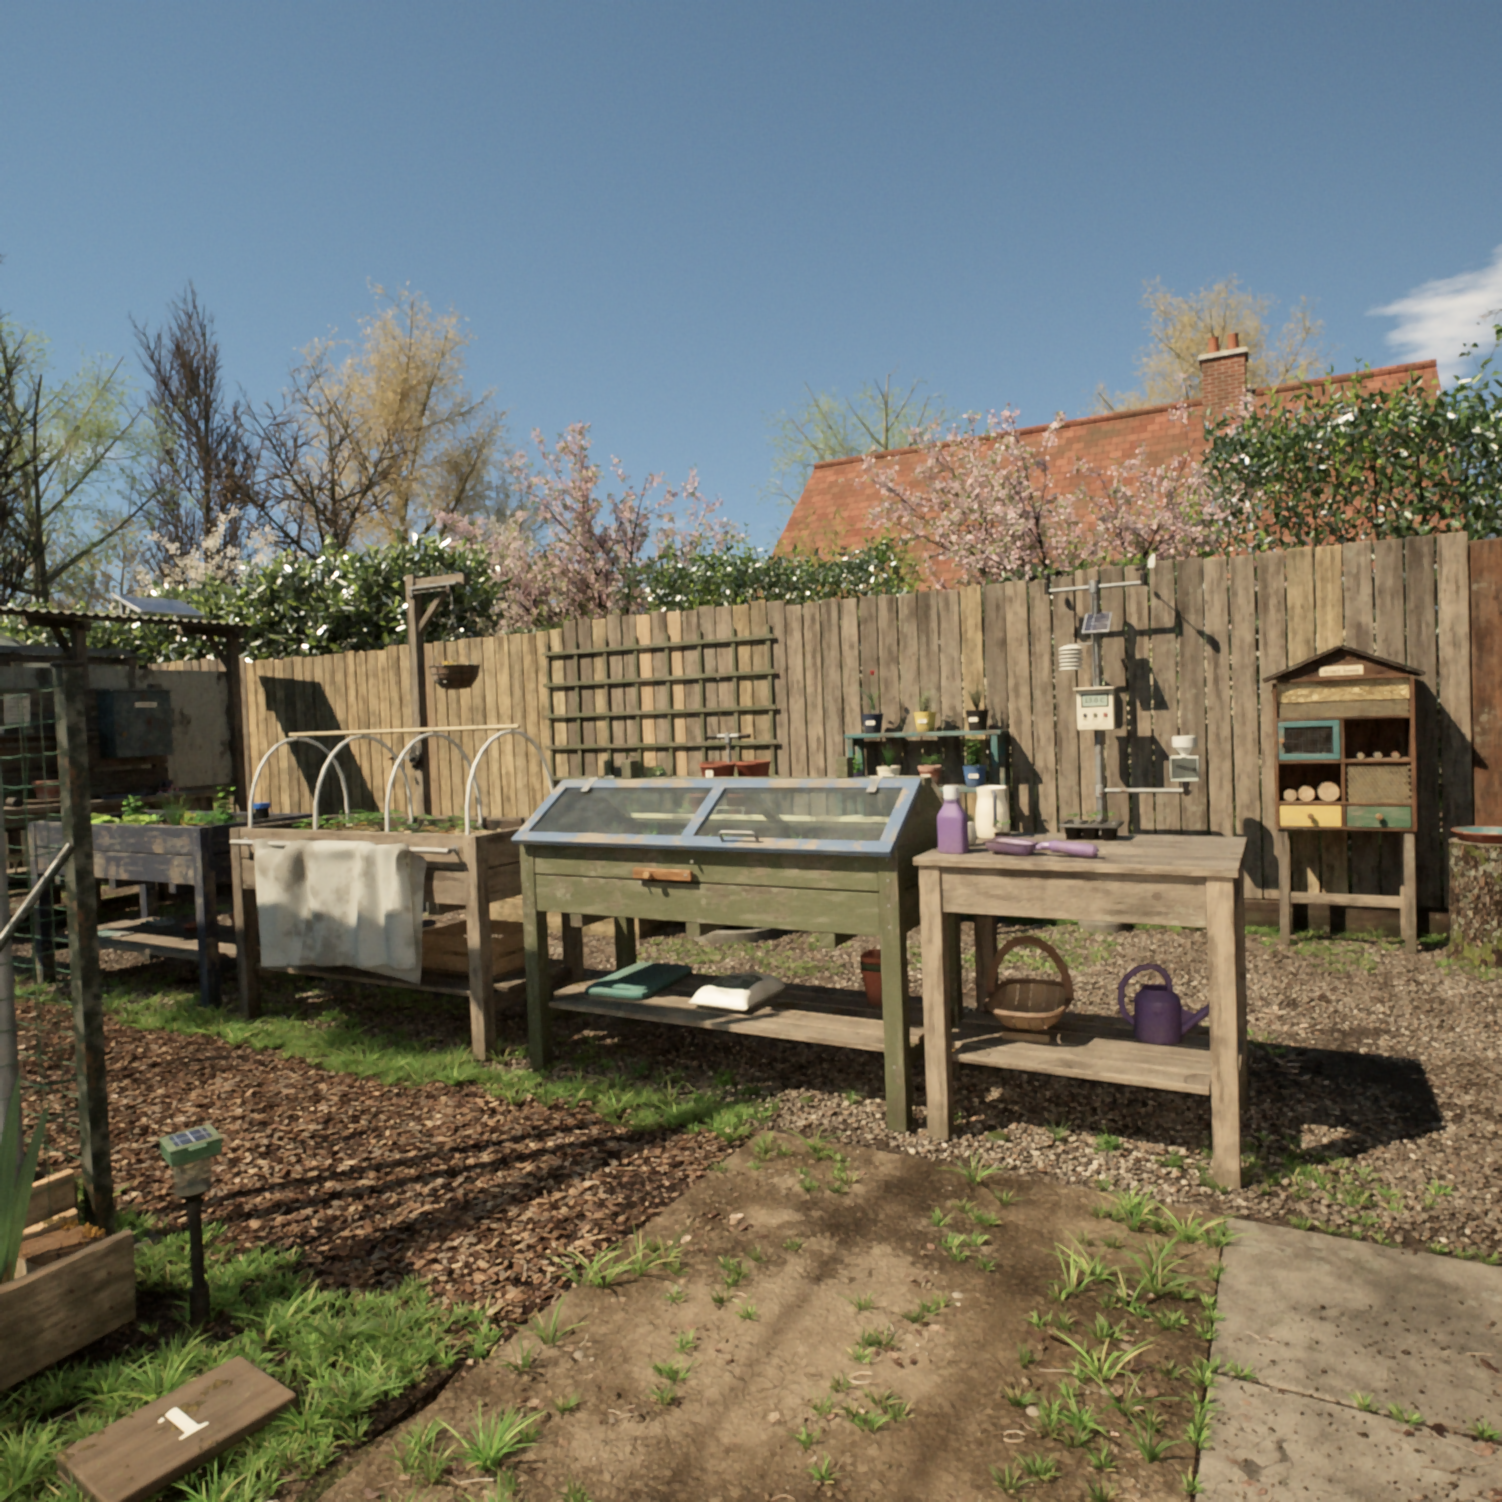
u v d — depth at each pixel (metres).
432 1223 2.419
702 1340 1.916
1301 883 4.979
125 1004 4.491
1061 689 5.486
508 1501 1.522
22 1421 1.755
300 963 3.854
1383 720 4.717
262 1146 2.891
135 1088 3.406
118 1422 1.669
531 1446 1.652
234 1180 2.677
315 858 3.801
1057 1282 2.004
